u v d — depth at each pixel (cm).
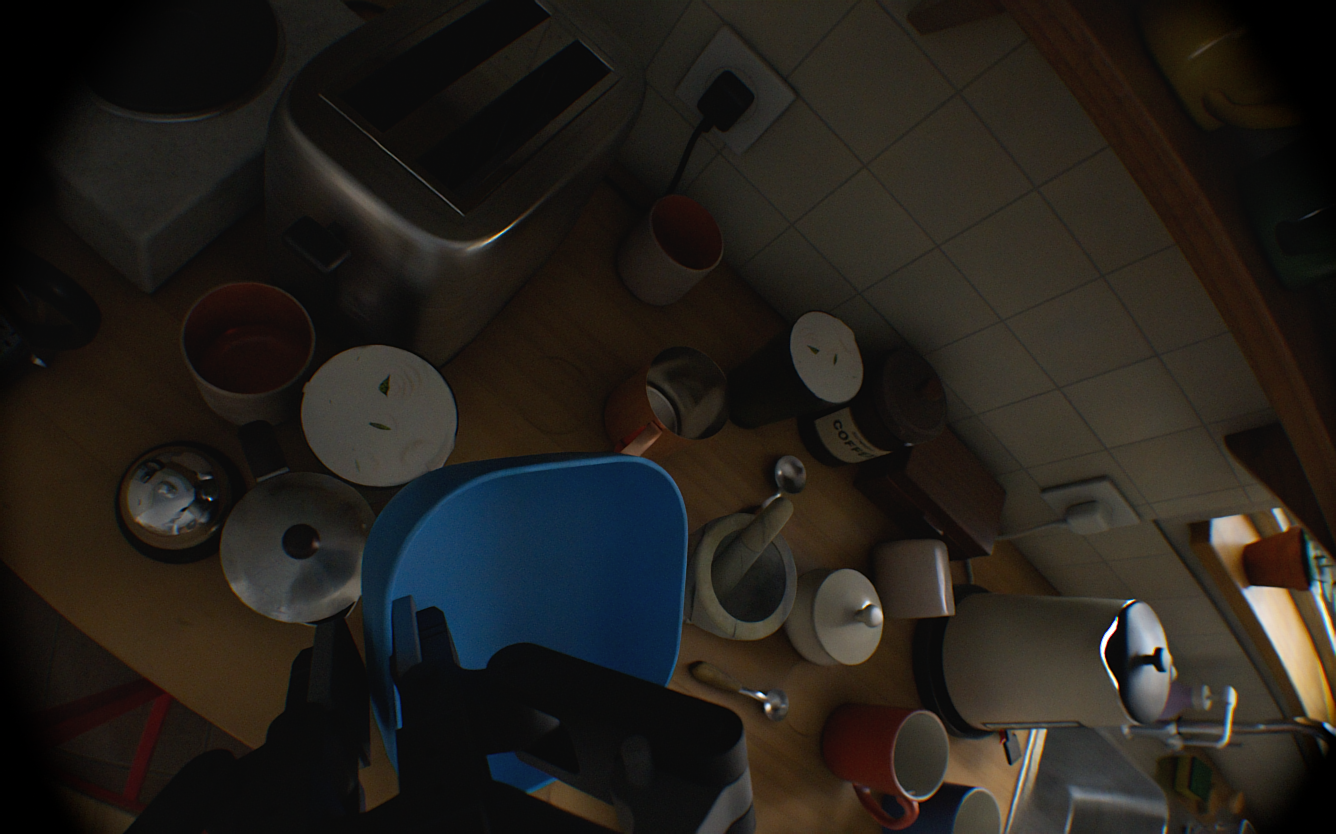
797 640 57.5
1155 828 91.8
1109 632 53.5
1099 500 68.0
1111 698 52.9
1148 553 71.7
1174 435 57.4
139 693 69.8
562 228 48.7
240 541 28.5
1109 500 67.3
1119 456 63.0
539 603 21.7
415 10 35.5
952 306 59.5
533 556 21.1
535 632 21.7
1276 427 50.0
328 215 33.3
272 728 11.7
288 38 42.5
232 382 42.5
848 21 43.9
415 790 9.3
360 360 35.4
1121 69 22.9
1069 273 50.9
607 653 22.6
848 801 60.5
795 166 55.9
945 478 67.6
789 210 59.9
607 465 20.4
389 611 13.7
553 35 40.2
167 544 36.4
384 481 34.7
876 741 54.4
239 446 42.0
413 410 36.3
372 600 14.3
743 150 56.1
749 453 64.5
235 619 39.5
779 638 60.9
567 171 38.3
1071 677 55.5
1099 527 67.9
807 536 65.7
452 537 18.9
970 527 67.9
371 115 36.7
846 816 60.0
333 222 33.4
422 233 32.8
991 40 40.3
